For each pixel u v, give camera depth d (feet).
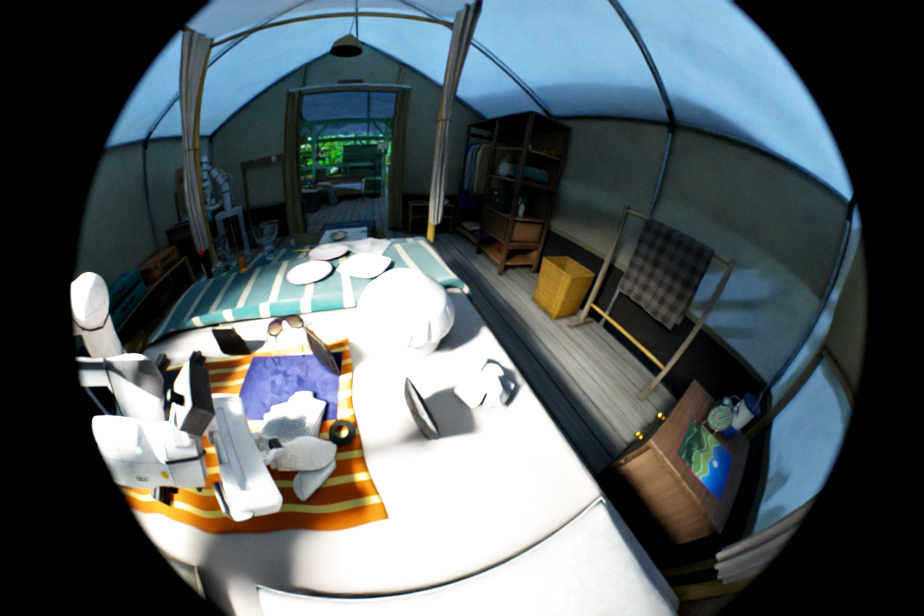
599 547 0.548
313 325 2.012
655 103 2.780
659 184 3.660
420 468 1.151
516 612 0.304
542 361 4.590
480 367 1.745
